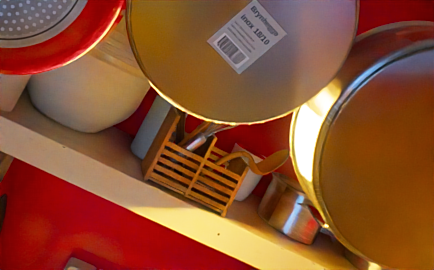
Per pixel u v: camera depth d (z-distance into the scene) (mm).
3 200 1015
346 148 445
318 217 851
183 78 422
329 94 456
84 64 862
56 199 1128
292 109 433
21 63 490
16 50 486
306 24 411
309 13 408
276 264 867
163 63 417
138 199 822
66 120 902
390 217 463
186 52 415
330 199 455
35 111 916
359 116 439
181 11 405
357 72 441
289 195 971
